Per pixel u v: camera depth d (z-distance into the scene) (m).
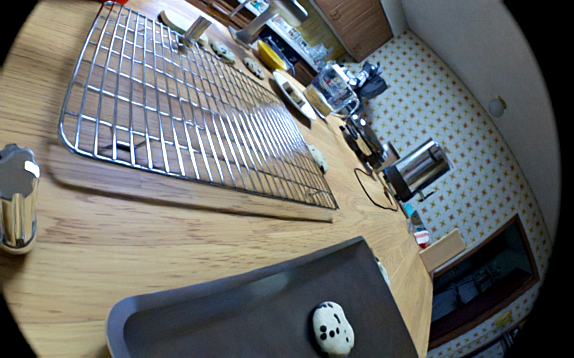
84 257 0.099
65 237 0.095
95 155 0.117
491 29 1.206
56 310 0.072
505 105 1.724
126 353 0.072
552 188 1.330
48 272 0.078
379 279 0.348
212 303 0.129
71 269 0.090
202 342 0.121
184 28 0.337
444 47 2.372
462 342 2.084
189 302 0.112
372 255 0.362
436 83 2.755
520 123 1.586
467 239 2.358
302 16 0.571
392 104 3.114
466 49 1.873
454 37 1.946
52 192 0.099
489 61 1.572
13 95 0.092
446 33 2.056
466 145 2.486
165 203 0.163
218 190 0.215
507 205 2.077
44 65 0.121
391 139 3.089
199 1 1.630
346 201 0.490
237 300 0.150
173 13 0.341
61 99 0.127
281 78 0.622
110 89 0.172
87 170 0.125
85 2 0.191
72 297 0.082
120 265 0.114
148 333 0.098
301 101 0.596
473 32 1.514
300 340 0.178
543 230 1.677
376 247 0.485
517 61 1.119
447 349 2.183
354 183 0.639
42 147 0.103
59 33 0.144
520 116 1.524
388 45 3.184
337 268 0.298
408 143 2.951
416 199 2.820
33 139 0.099
